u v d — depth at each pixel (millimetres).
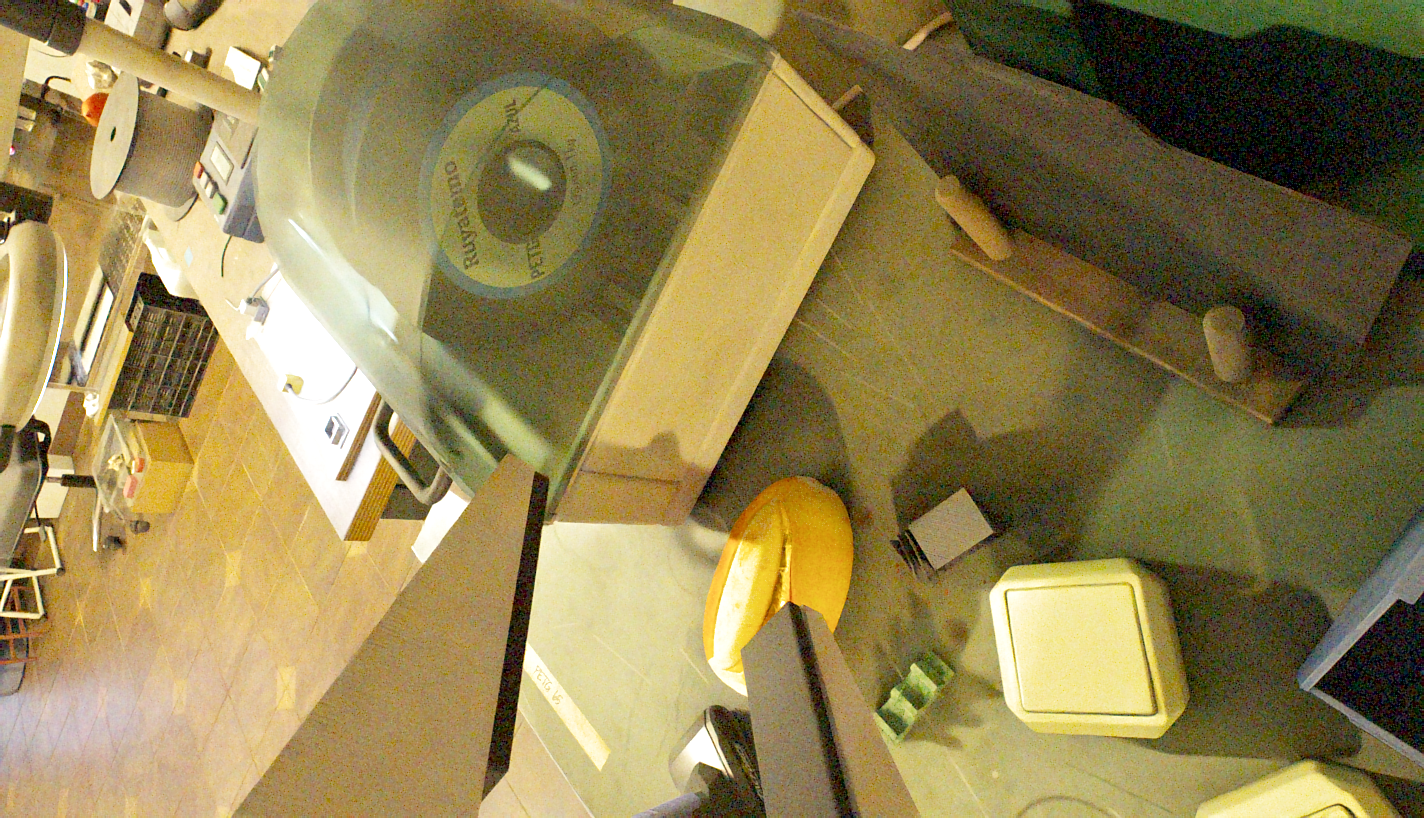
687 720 501
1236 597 335
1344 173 260
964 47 447
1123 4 243
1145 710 317
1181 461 354
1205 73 253
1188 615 345
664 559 530
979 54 352
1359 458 317
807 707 77
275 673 2447
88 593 3617
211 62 1136
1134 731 323
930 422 429
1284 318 269
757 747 81
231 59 1062
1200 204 215
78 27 455
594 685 553
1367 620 258
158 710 2953
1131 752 351
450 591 58
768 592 424
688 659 507
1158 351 352
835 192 451
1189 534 349
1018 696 349
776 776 76
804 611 88
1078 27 274
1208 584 342
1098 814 355
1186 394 357
